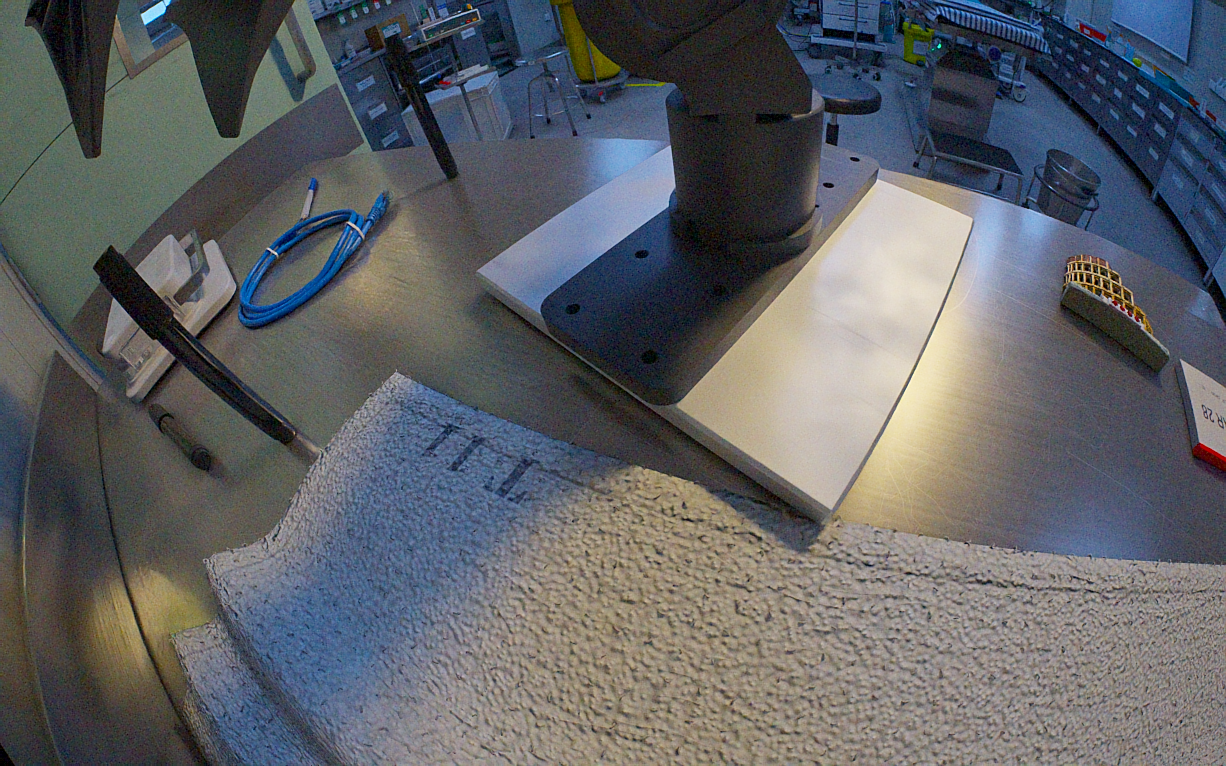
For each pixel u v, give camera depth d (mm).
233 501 166
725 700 94
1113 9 1470
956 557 104
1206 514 62
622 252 188
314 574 130
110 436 228
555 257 210
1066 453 114
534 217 270
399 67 259
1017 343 150
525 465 155
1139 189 1478
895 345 145
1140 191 1463
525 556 131
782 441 131
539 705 99
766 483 130
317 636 105
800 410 136
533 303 191
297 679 83
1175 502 77
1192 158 832
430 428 171
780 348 154
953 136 1503
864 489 130
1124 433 107
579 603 119
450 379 193
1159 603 57
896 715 79
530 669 107
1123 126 1570
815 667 95
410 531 141
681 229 183
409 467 160
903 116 2164
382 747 74
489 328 210
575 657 108
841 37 2898
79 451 178
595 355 155
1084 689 56
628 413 167
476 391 186
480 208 293
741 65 107
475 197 307
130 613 114
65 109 194
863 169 207
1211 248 797
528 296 195
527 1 3953
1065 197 1127
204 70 109
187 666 81
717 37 98
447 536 139
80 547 108
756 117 131
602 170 297
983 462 124
